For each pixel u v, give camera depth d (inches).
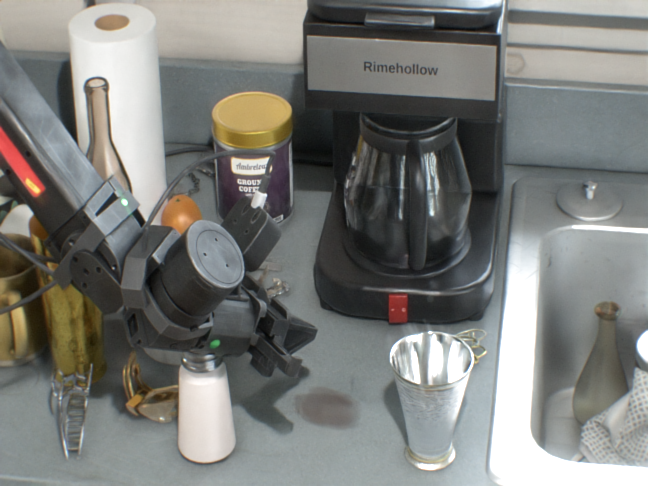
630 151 79.84
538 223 76.73
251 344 59.98
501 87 67.67
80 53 72.52
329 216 74.46
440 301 69.71
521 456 63.36
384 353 69.04
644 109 78.73
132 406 65.24
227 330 59.10
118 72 72.45
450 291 69.61
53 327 66.45
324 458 63.68
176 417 65.89
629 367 79.06
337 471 63.05
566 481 62.03
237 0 80.42
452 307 69.85
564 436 77.15
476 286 70.02
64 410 66.37
